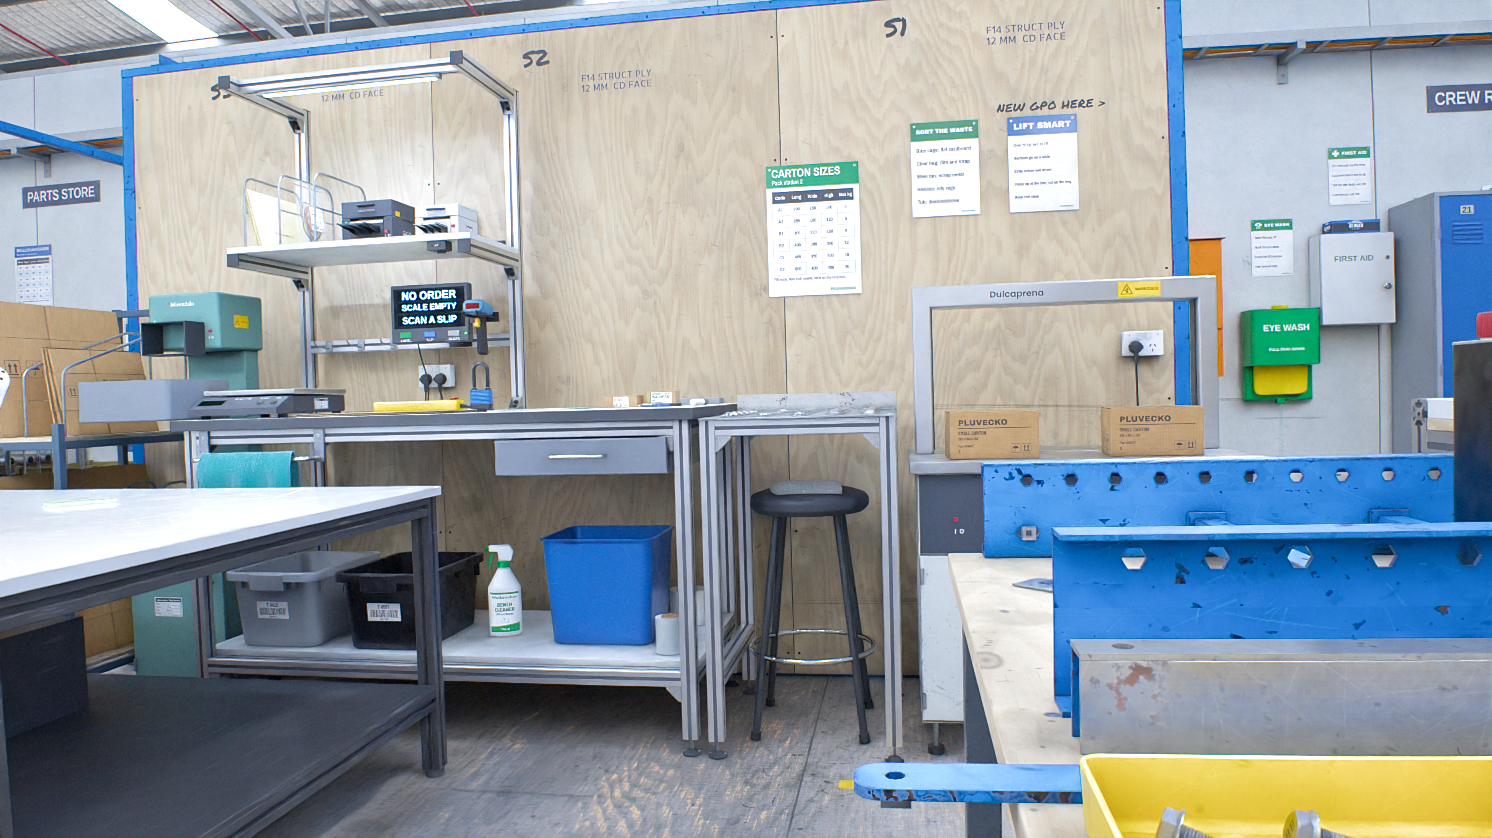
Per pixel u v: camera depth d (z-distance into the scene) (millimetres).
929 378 2665
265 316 3445
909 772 423
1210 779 361
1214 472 935
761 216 3152
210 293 3014
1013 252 3031
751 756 2490
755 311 3165
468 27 5703
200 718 2147
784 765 2423
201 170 3470
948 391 3075
